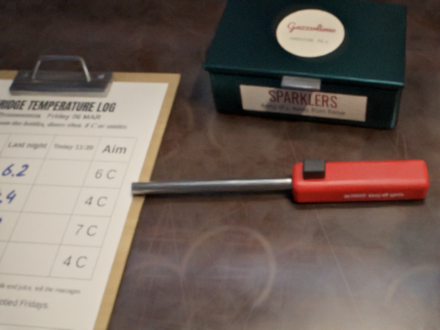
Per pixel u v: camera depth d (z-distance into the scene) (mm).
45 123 449
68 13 546
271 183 399
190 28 529
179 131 448
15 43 519
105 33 526
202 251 381
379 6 467
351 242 386
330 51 430
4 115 455
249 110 452
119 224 389
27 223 389
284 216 399
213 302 359
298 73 416
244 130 449
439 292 364
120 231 386
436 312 355
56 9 551
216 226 394
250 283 367
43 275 365
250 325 349
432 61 501
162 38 520
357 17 457
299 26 449
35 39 522
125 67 496
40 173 417
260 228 393
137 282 367
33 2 559
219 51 431
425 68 495
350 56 427
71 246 378
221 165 427
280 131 448
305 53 429
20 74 474
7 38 523
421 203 406
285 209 403
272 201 407
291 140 442
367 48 433
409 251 382
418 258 379
